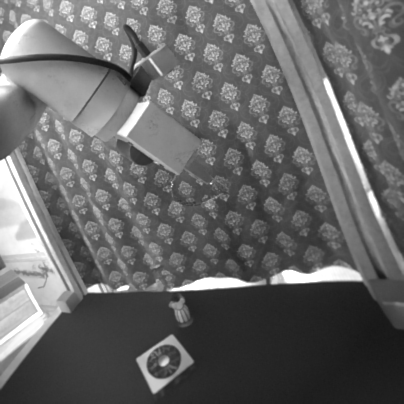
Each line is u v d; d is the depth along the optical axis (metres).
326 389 0.286
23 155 0.708
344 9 0.197
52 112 0.636
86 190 0.637
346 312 0.348
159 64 0.275
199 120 0.469
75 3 0.549
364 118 0.271
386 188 0.327
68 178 0.650
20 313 1.404
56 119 0.631
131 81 0.306
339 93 0.340
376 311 0.335
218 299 0.475
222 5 0.424
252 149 0.449
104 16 0.534
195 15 0.448
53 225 0.687
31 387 0.447
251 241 0.468
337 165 0.344
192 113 0.471
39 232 0.674
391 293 0.317
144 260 0.609
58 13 0.564
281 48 0.344
